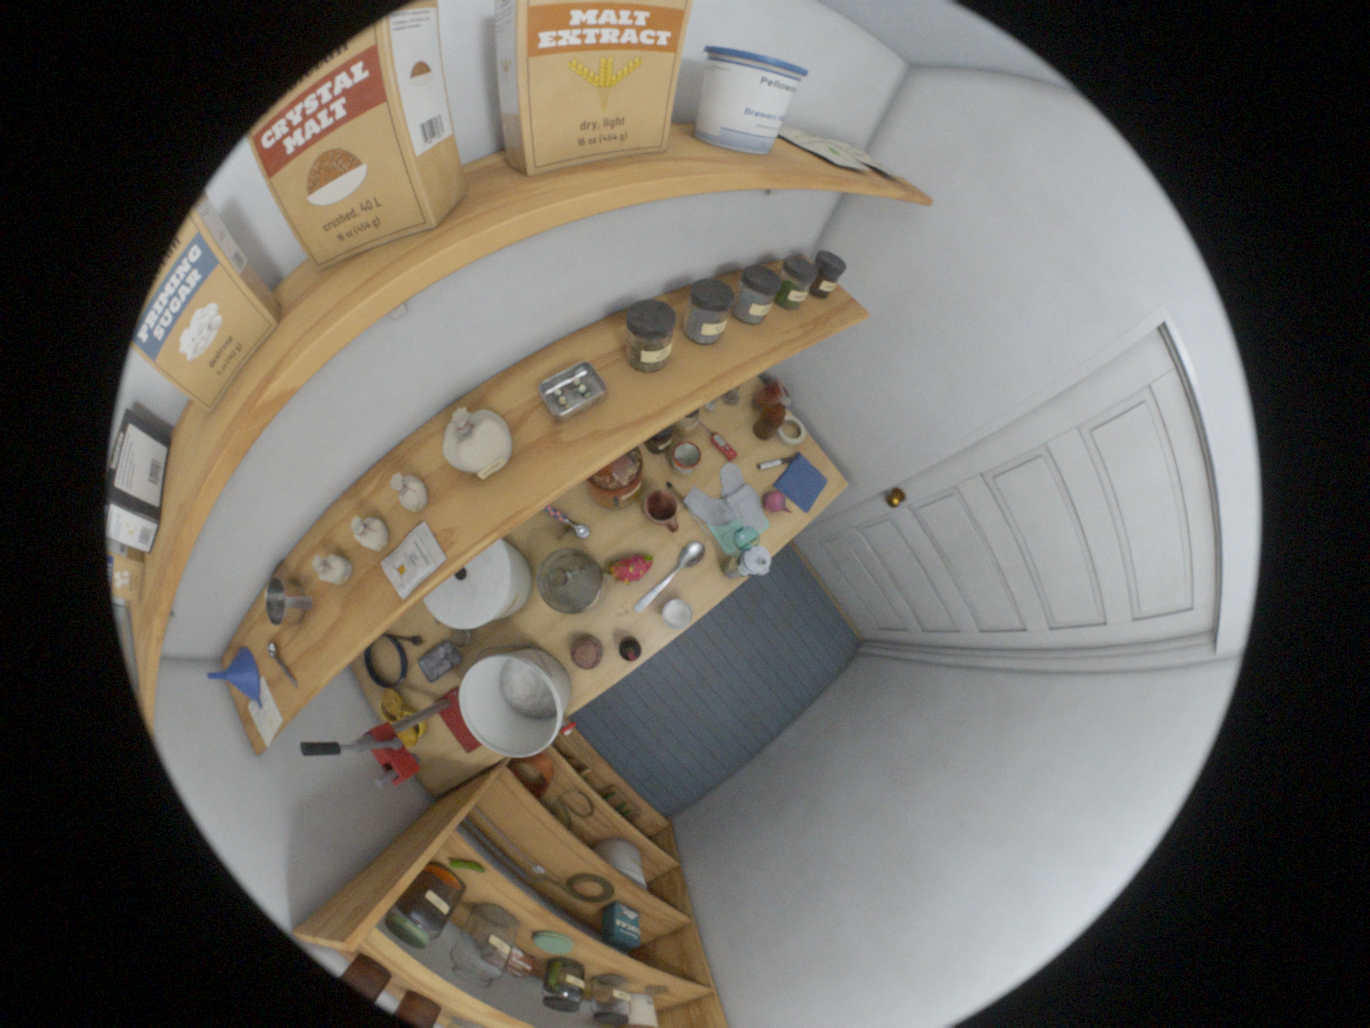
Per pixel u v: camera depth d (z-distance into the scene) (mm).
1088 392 346
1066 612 594
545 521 954
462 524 408
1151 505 252
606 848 935
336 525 365
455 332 353
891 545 1276
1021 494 648
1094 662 457
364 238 109
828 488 1127
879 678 1493
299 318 99
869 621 1733
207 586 153
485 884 354
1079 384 361
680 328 547
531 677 828
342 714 547
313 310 102
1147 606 280
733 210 449
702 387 519
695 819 1336
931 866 418
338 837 233
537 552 928
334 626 325
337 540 360
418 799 586
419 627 803
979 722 764
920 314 591
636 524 994
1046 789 329
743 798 1313
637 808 1355
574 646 806
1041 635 711
